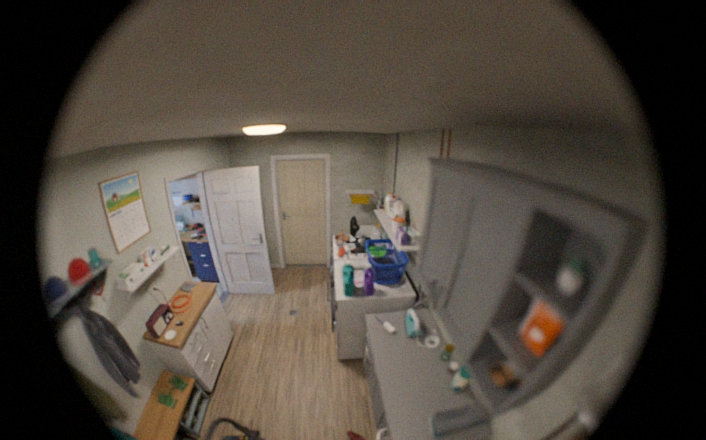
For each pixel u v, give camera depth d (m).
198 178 2.443
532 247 0.526
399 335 1.535
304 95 0.672
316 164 3.427
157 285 1.492
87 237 0.739
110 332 0.801
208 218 2.660
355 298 1.844
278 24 0.201
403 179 2.535
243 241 2.844
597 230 0.269
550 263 0.572
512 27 0.141
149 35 0.125
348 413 1.597
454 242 0.908
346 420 1.526
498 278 0.612
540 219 0.490
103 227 0.895
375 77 0.463
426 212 1.205
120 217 1.071
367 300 1.853
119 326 0.928
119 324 0.933
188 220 3.416
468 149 1.222
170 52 0.191
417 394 1.057
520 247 0.520
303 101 0.780
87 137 0.424
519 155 0.803
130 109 0.374
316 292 3.364
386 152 3.259
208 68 0.303
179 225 3.256
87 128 0.332
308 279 3.682
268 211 3.536
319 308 3.022
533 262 0.552
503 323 0.636
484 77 0.336
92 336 0.589
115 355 0.734
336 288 1.968
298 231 3.861
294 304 3.066
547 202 0.415
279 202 3.576
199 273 3.170
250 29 0.200
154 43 0.148
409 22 0.196
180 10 0.109
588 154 0.438
